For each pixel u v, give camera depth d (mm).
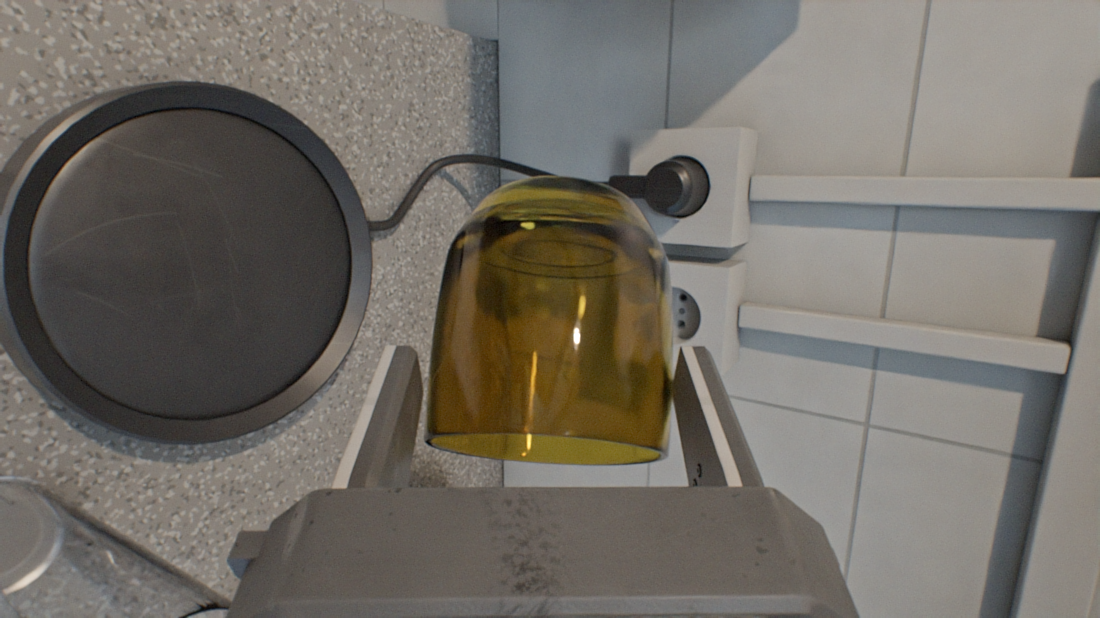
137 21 278
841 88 360
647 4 414
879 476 391
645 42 420
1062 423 320
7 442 260
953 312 351
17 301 240
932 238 350
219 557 348
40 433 269
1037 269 327
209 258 304
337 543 107
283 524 117
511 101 489
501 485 579
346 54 372
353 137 384
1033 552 339
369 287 383
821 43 361
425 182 432
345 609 99
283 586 101
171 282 290
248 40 321
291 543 108
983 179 320
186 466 324
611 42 433
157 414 296
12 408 260
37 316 251
